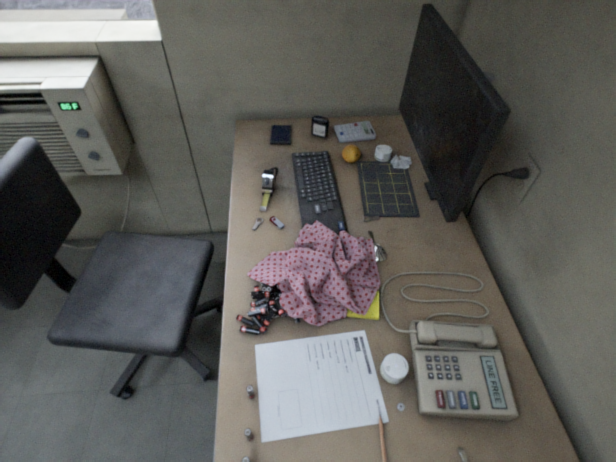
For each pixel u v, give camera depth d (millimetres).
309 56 1405
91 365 1641
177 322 1275
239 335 964
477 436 828
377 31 1356
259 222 1198
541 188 985
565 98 890
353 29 1344
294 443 812
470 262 1123
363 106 1583
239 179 1331
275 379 895
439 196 1043
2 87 1210
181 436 1473
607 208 791
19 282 1135
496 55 1154
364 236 1178
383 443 808
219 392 876
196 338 1727
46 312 1795
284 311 994
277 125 1513
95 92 1307
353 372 909
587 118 831
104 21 1406
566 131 892
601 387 828
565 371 932
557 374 960
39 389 1574
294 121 1557
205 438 1470
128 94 1462
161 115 1542
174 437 1471
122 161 1506
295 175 1327
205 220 2039
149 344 1229
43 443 1450
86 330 1251
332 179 1309
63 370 1625
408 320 1000
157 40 1321
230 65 1407
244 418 841
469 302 1037
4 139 1376
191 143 1656
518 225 1087
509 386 849
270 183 1250
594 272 832
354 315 991
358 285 1052
